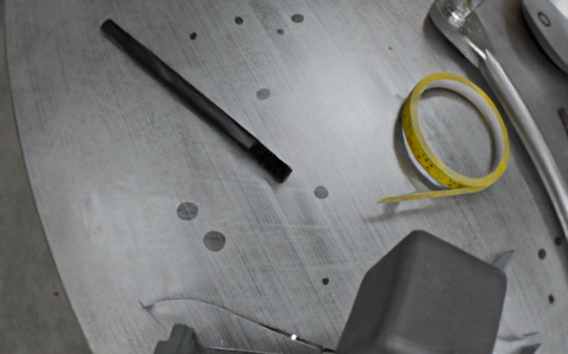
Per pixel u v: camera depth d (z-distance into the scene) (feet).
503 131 1.009
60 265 0.789
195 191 0.885
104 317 0.769
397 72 1.066
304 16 1.085
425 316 0.215
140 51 0.938
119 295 0.790
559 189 0.942
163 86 0.958
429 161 0.924
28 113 0.887
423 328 0.211
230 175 0.908
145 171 0.884
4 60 4.045
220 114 0.910
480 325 0.218
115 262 0.811
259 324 0.777
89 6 1.011
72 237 0.813
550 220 0.991
